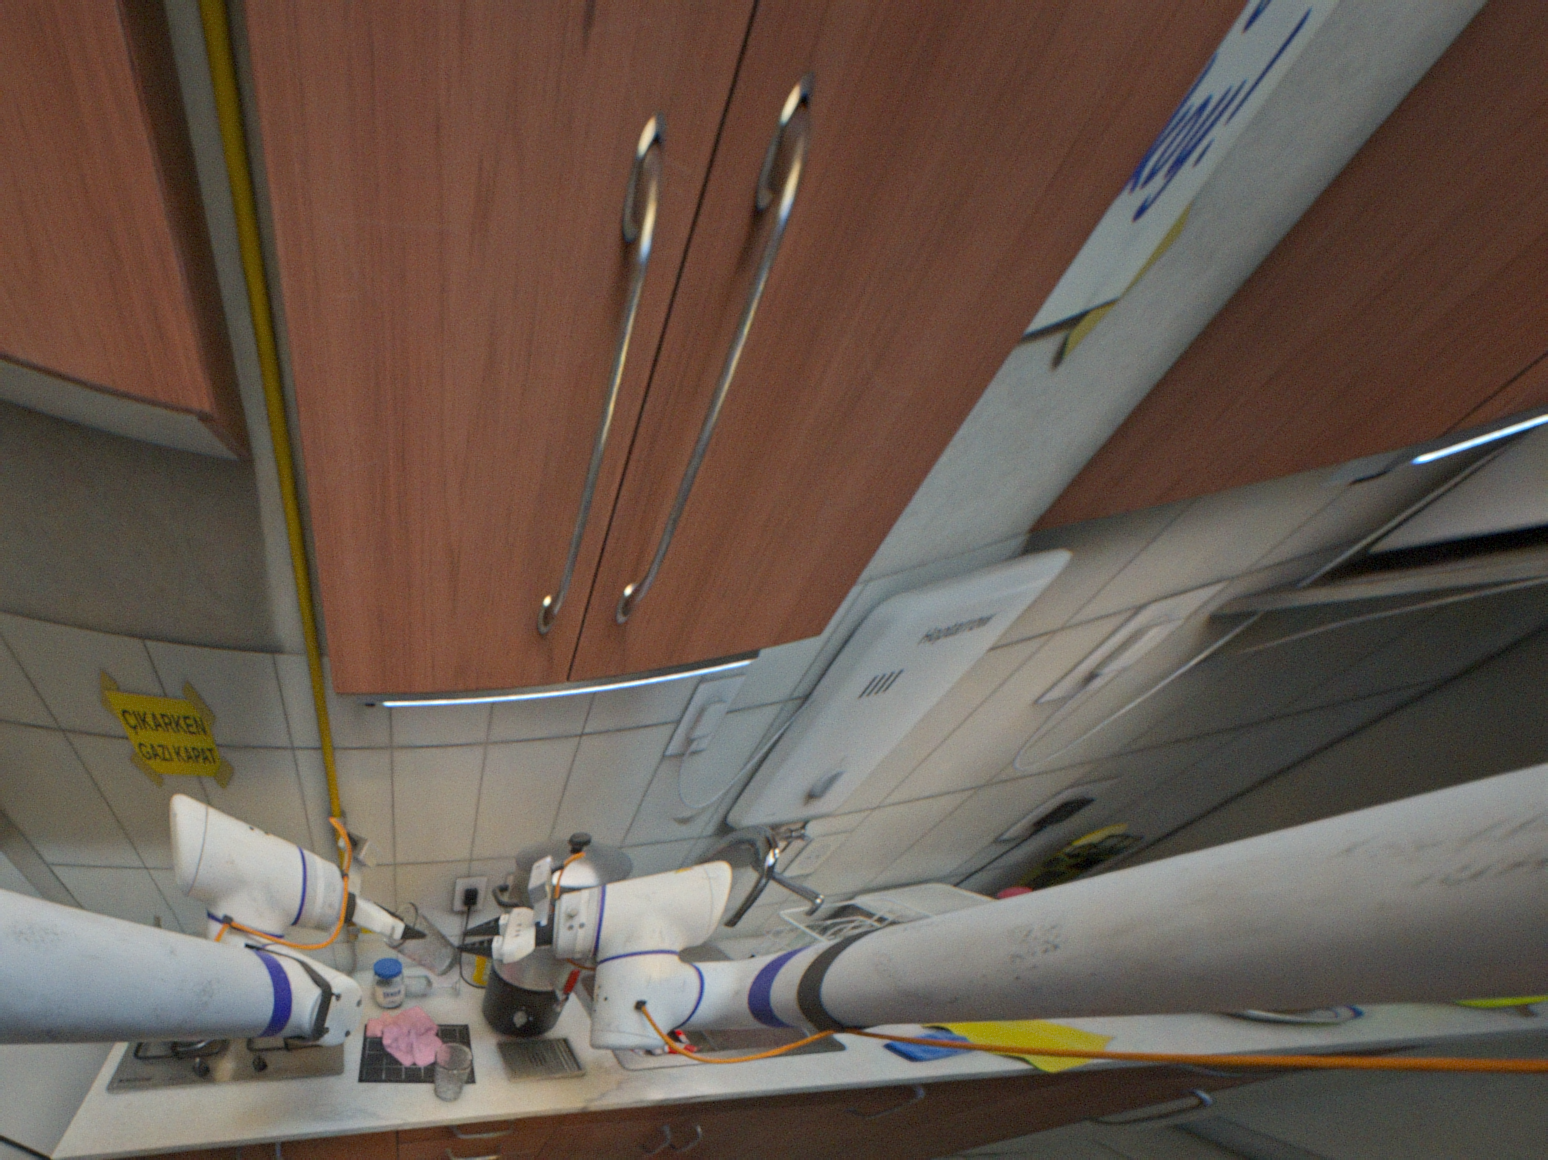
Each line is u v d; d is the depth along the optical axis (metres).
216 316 0.464
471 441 0.397
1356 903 0.240
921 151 0.381
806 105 0.362
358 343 0.370
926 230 0.397
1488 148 0.585
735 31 0.347
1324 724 1.069
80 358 0.369
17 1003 0.224
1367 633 0.957
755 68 0.353
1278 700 1.011
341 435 0.388
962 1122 1.233
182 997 0.296
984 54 0.371
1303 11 0.575
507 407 0.391
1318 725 1.068
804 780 0.841
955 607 0.711
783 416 0.424
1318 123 0.613
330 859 0.891
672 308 0.385
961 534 0.725
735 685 0.766
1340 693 1.028
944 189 0.391
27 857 0.858
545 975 0.794
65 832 0.819
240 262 0.512
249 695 0.688
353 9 0.326
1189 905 0.267
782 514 0.458
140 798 0.781
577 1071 0.874
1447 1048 1.200
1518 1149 1.579
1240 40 0.572
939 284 0.411
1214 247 0.638
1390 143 0.618
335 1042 0.482
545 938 0.577
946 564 0.736
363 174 0.344
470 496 0.412
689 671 0.555
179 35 0.472
